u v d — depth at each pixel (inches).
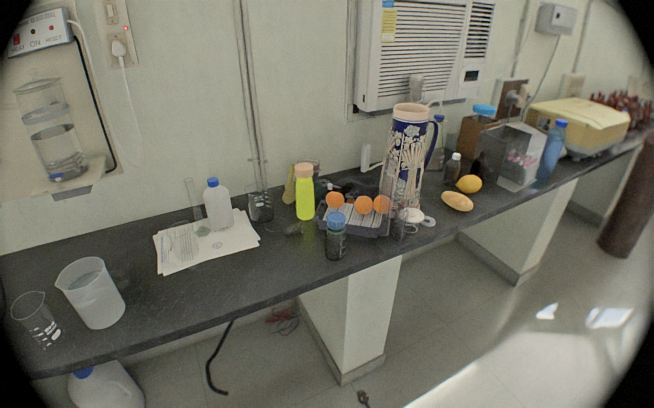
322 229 39.57
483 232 74.80
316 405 48.21
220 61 36.86
